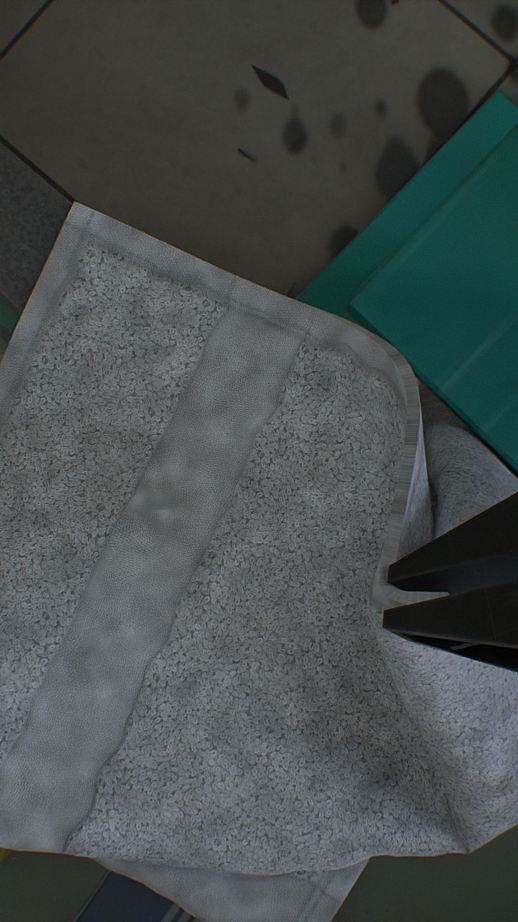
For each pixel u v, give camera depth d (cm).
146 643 68.2
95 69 167.0
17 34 167.1
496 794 66.0
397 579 58.7
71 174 166.8
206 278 70.7
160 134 166.9
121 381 70.5
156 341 70.6
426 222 73.2
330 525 68.6
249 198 166.7
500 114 165.6
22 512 69.2
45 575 68.2
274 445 69.6
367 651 68.4
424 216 165.3
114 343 70.6
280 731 68.1
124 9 167.2
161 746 67.8
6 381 70.7
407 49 167.2
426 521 65.5
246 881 69.8
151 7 167.2
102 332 70.6
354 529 68.6
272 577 68.4
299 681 68.2
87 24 167.2
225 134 166.9
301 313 70.0
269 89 166.9
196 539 68.7
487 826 67.2
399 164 166.7
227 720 68.1
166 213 166.7
